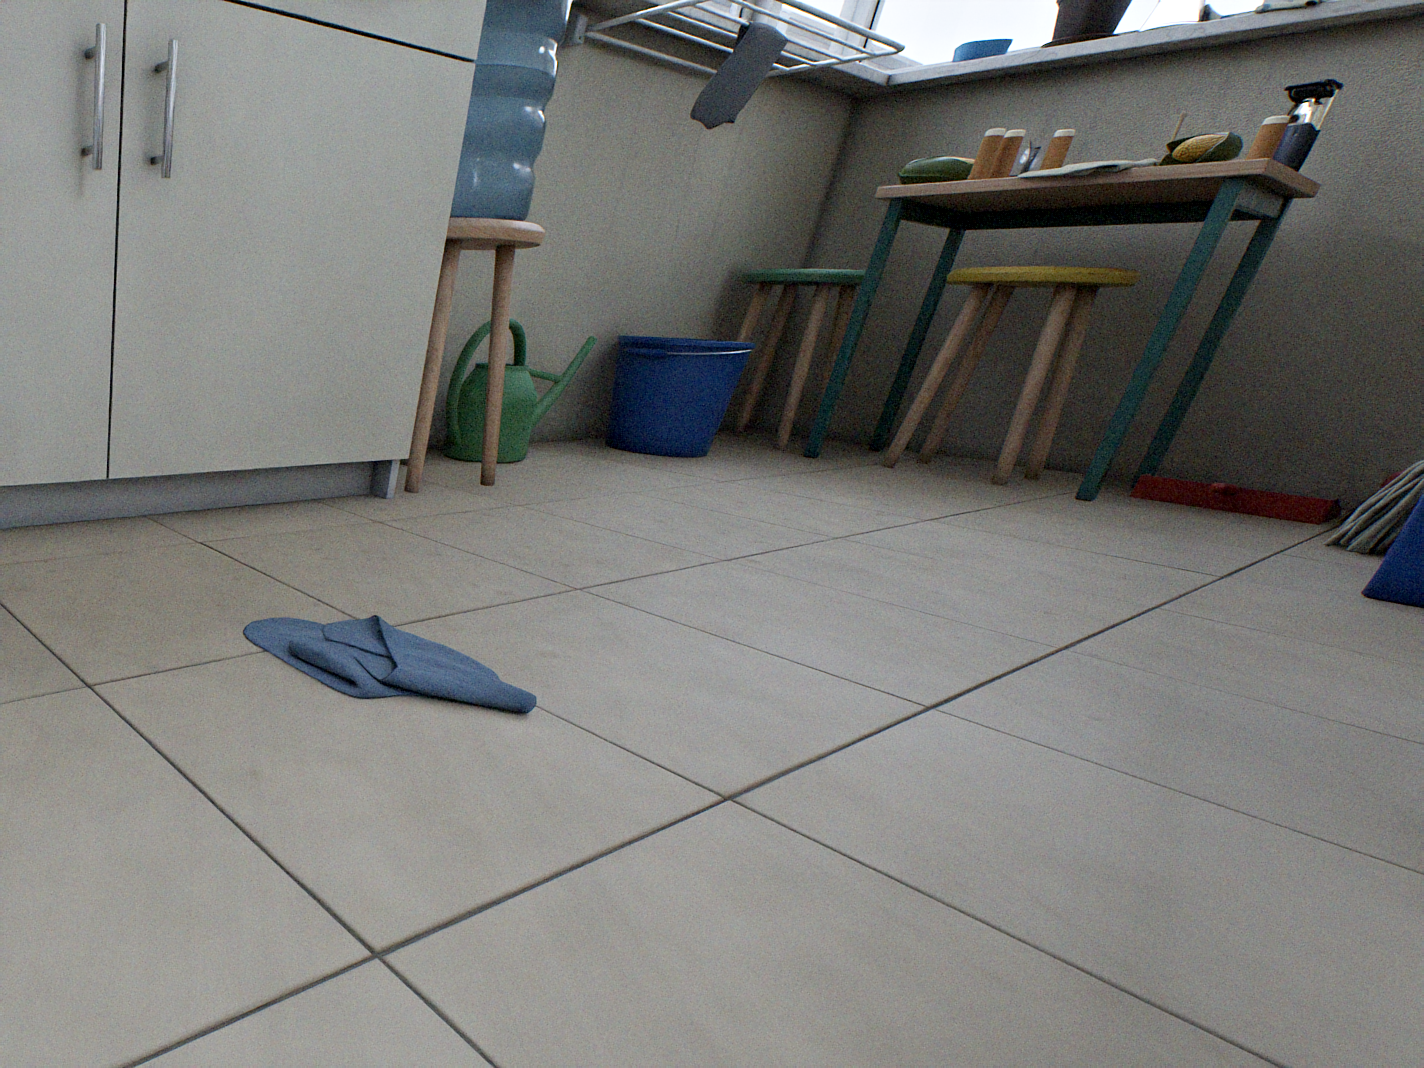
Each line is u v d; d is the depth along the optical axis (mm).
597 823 528
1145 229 1890
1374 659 876
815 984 406
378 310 1237
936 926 450
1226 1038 386
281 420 1219
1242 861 519
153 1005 376
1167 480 1703
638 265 2093
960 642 870
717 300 2306
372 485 1433
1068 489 1806
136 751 587
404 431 1348
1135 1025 390
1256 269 1683
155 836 495
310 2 1022
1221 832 549
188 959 404
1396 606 1069
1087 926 455
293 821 516
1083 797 584
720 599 972
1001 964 425
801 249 2420
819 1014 389
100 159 926
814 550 1209
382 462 1406
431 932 431
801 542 1253
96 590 907
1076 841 532
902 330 2283
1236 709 739
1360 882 504
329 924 431
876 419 2357
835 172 2365
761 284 2203
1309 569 1230
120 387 1075
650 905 456
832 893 472
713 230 2191
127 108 958
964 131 2125
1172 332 1559
